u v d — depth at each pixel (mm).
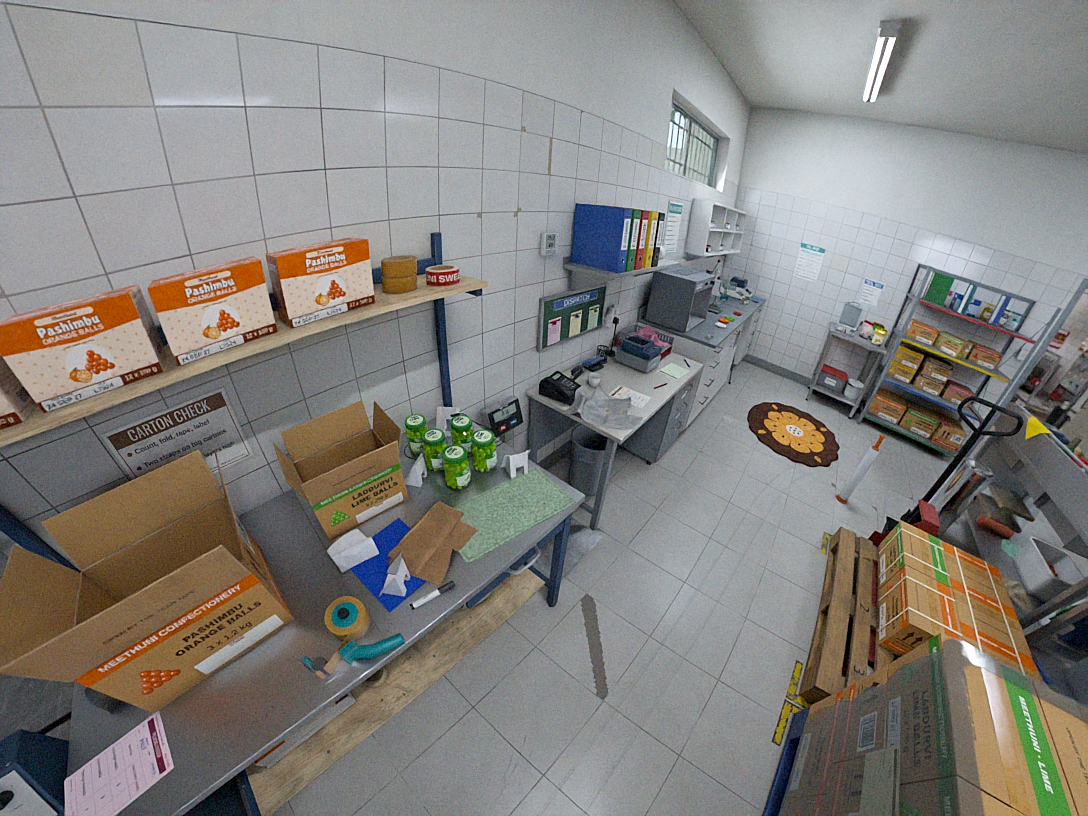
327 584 822
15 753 277
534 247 1593
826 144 2788
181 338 535
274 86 601
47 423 356
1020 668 812
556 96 1278
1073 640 934
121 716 417
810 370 3886
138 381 486
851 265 3128
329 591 806
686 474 2544
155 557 607
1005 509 1663
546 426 2208
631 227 1611
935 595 1170
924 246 2532
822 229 3198
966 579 1214
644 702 1234
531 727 1139
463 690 1249
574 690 1284
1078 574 1105
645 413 1854
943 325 2641
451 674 1305
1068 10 631
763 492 2384
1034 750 372
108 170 432
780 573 1786
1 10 222
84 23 304
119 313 429
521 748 1063
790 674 1275
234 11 461
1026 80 1070
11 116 287
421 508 1105
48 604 363
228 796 650
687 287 2373
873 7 1073
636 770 994
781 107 2854
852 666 1151
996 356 2195
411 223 1094
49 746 332
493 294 1525
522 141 1270
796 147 3005
